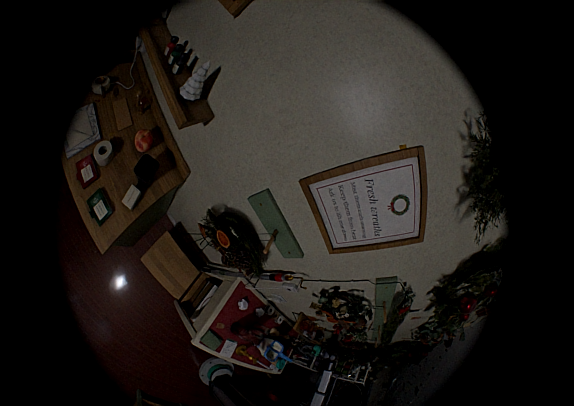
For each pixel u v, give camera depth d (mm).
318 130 237
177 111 202
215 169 425
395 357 538
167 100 191
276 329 932
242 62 187
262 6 76
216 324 614
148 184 364
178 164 478
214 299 751
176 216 932
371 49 90
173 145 425
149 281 805
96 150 155
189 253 1194
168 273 675
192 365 813
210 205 566
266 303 934
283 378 1735
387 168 207
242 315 761
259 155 329
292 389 1825
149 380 376
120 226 279
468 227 127
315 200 330
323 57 138
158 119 371
